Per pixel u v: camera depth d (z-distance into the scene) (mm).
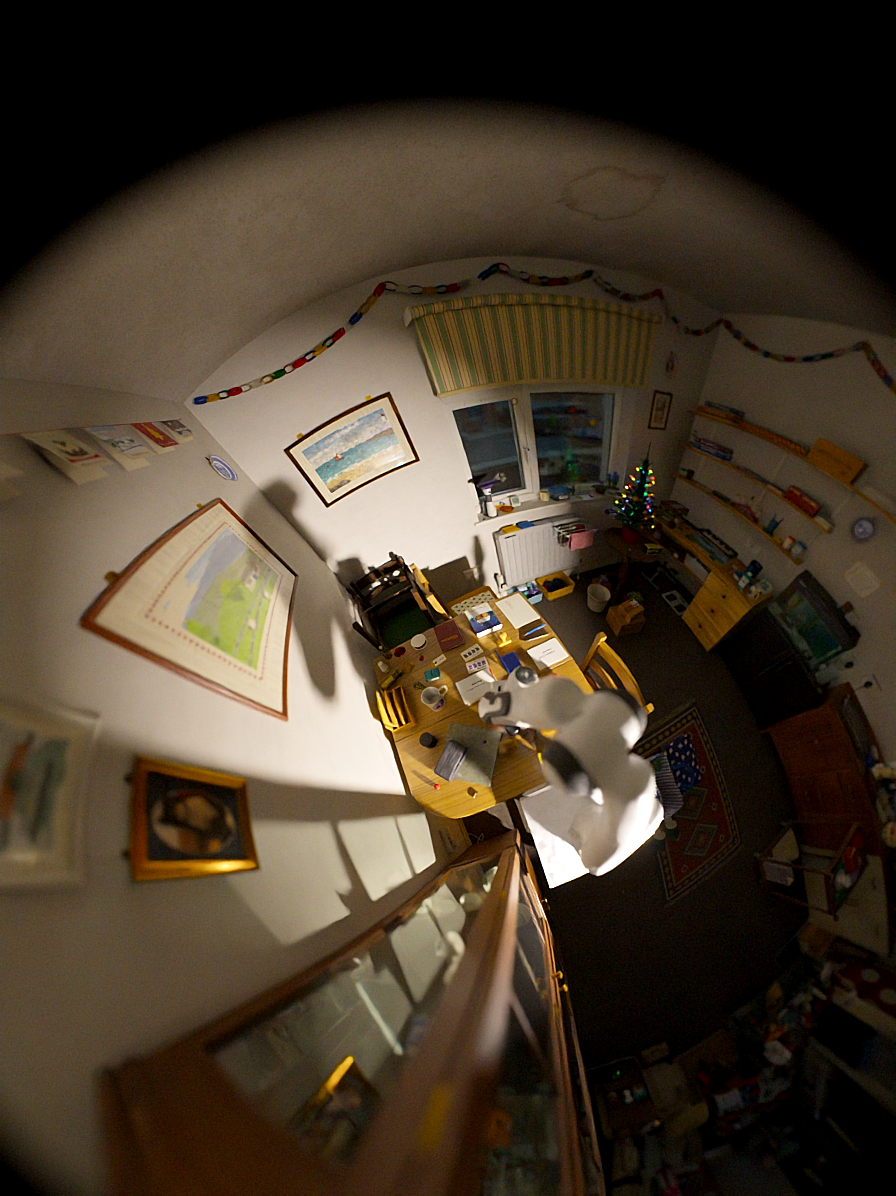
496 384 370
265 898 260
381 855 666
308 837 445
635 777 293
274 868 317
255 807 347
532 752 946
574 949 1100
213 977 97
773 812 736
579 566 1779
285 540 758
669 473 767
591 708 356
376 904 513
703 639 1306
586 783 323
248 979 135
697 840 1032
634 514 949
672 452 578
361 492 859
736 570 705
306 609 823
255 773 383
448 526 1263
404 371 291
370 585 1510
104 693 103
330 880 431
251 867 262
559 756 339
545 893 1334
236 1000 97
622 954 946
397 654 1244
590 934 1109
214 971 104
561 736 363
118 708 125
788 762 651
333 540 1073
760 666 823
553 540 1438
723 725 1161
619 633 1629
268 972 168
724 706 1186
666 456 629
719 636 1100
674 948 784
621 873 1202
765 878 552
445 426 604
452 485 976
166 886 119
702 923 761
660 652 1514
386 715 1074
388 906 549
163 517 163
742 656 987
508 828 1555
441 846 1130
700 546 878
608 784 323
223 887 201
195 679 278
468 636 1175
